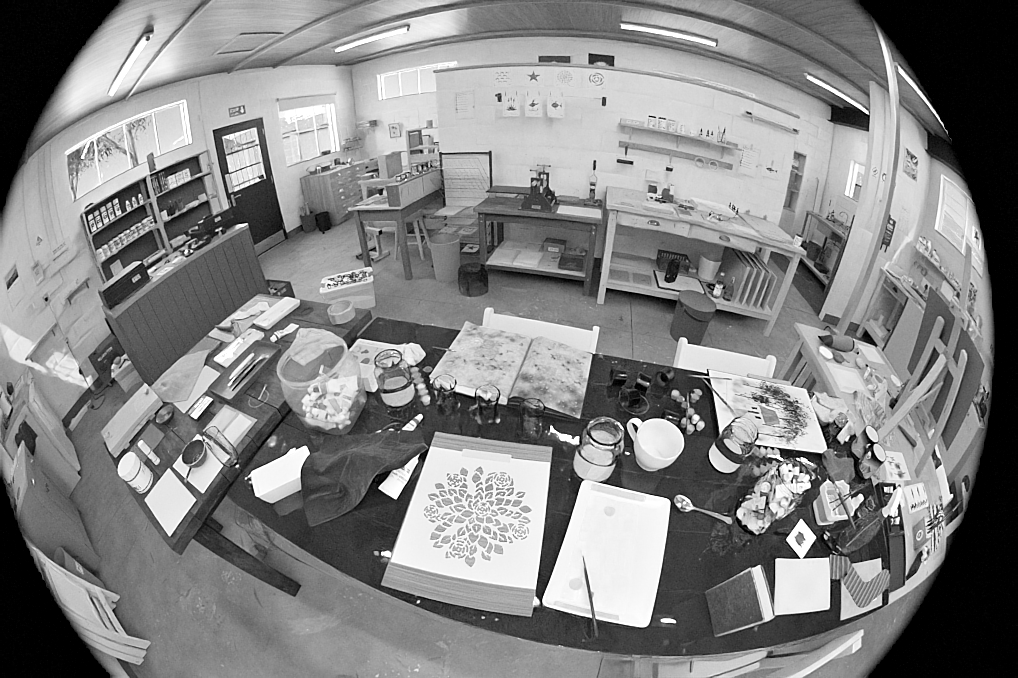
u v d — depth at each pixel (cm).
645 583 53.6
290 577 111.5
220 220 215.8
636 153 255.6
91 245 154.5
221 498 75.4
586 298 289.4
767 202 230.6
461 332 118.4
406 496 74.3
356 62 446.9
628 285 263.6
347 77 471.3
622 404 94.0
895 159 55.0
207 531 67.6
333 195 465.7
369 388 100.0
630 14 223.4
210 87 243.1
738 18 142.3
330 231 478.2
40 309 107.9
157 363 166.8
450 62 437.9
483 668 87.3
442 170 316.9
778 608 39.5
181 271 177.5
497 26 322.0
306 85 395.2
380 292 308.8
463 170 316.5
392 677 82.0
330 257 389.8
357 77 480.0
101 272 173.6
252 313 136.3
